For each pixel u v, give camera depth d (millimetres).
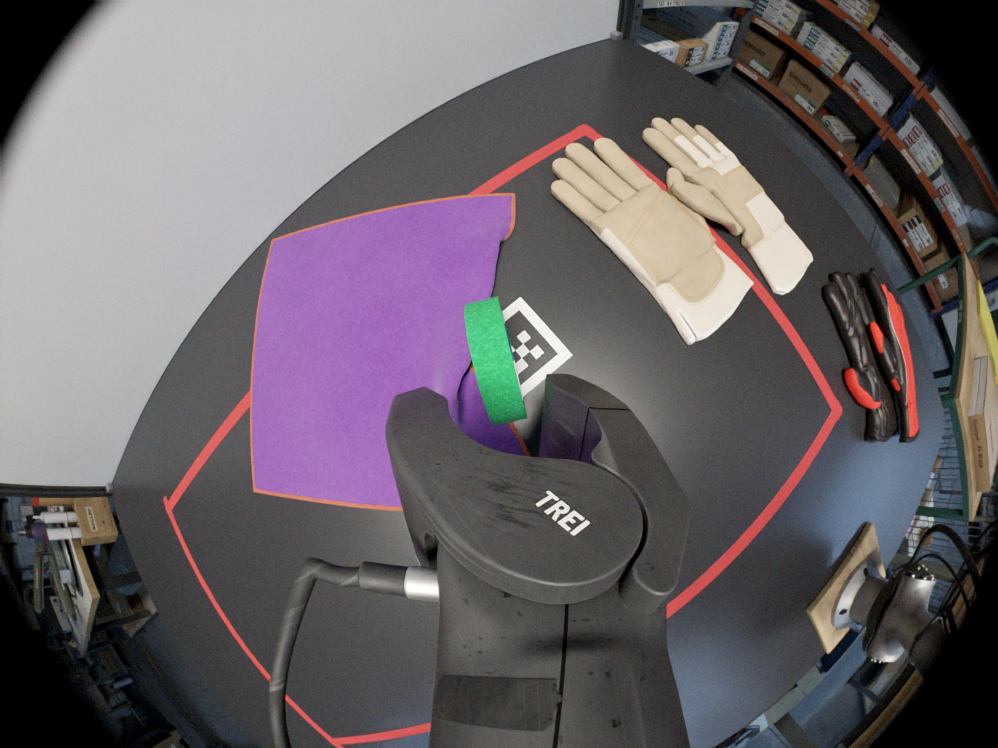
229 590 293
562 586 58
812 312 272
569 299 311
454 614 63
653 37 656
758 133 326
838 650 412
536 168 346
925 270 722
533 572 61
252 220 342
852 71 481
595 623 57
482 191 347
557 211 331
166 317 323
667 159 322
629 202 303
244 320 361
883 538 187
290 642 74
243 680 259
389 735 230
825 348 262
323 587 284
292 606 78
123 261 212
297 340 340
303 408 324
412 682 251
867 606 128
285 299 354
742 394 272
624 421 112
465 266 328
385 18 221
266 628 278
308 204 382
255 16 130
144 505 339
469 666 52
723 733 166
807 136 1142
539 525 73
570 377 161
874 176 825
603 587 62
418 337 321
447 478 88
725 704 186
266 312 355
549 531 71
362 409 315
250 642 274
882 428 205
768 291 286
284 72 211
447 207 347
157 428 359
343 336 332
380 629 269
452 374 285
